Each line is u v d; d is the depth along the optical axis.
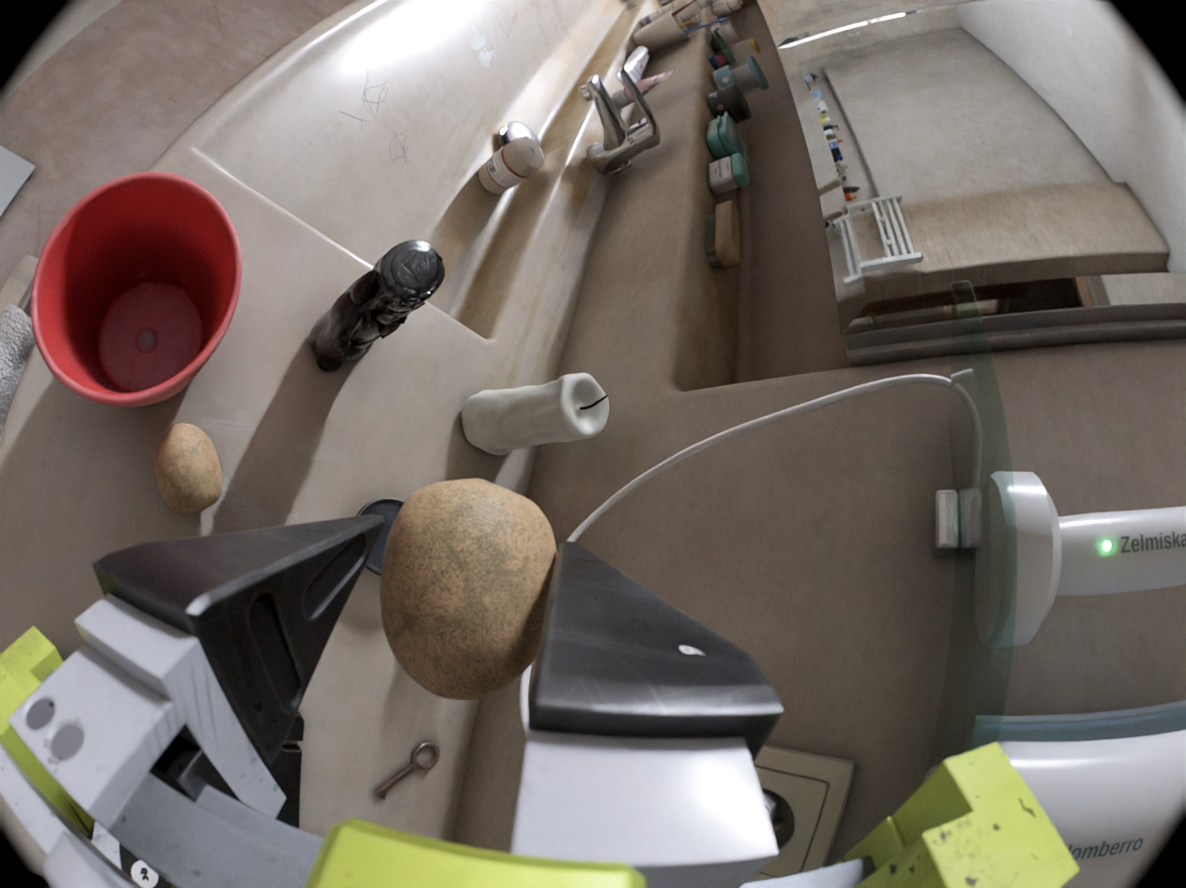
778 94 0.592
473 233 0.449
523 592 0.080
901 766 0.142
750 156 0.577
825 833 0.142
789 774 0.169
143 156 0.543
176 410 0.184
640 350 0.365
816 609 0.205
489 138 0.465
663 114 0.526
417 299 0.192
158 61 0.465
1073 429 0.134
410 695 0.289
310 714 0.229
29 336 0.126
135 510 0.162
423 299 0.194
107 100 0.390
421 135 0.367
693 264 0.395
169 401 0.181
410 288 0.187
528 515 0.089
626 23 0.679
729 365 0.438
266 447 0.229
